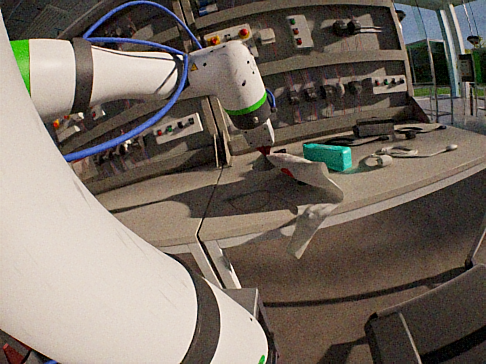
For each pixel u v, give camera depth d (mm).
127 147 1103
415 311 284
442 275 602
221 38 847
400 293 673
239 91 342
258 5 753
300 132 1010
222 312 123
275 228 444
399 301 638
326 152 591
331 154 575
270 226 442
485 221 422
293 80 953
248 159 979
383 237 1069
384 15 703
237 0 785
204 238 468
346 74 904
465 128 2094
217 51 297
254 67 326
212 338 96
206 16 792
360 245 1099
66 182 64
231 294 452
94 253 63
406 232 1006
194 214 572
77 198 67
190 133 1059
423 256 778
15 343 266
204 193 709
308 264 1123
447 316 214
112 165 1219
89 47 175
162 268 100
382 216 1253
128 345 58
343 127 999
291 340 698
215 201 619
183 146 1140
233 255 1414
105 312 56
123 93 268
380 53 777
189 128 1048
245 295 439
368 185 440
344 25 726
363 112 929
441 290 283
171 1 770
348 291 837
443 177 358
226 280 533
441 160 402
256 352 143
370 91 911
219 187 725
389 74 860
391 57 773
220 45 300
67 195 61
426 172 386
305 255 1204
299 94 979
